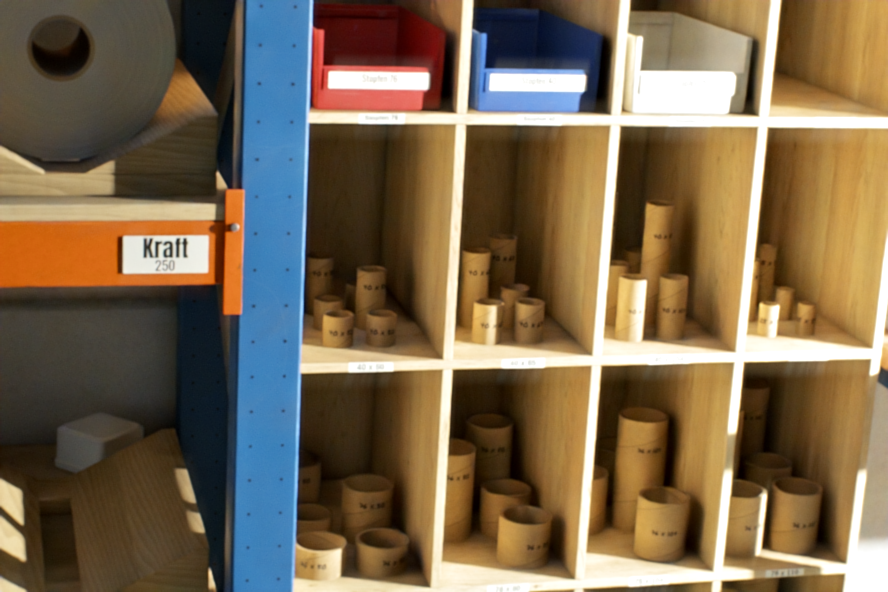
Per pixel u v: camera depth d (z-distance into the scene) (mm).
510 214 3296
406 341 2896
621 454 3165
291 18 2310
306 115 2350
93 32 2365
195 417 3187
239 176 2354
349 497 3052
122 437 3073
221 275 2381
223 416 3199
